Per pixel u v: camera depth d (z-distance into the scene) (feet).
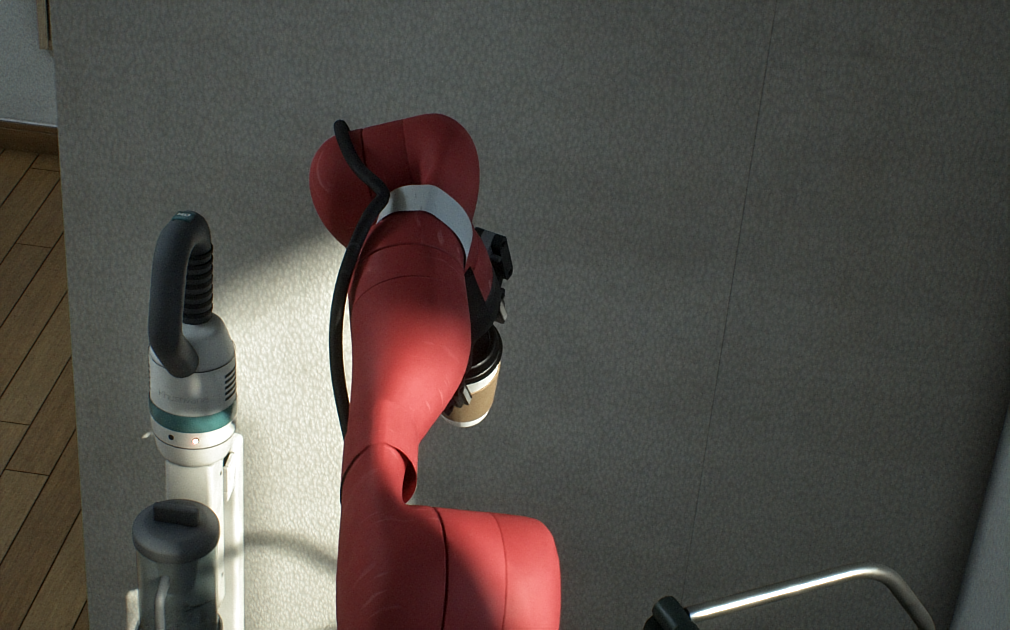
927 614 4.680
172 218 5.405
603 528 6.367
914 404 5.940
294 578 6.671
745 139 5.536
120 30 5.623
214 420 5.764
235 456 6.184
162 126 5.777
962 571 6.259
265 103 5.687
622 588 6.493
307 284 6.010
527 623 3.022
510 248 5.839
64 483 9.976
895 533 6.214
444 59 5.530
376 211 3.589
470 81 5.557
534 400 6.128
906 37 5.302
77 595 9.250
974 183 5.511
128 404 6.361
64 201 5.968
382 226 3.595
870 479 6.114
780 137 5.517
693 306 5.860
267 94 5.670
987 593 5.842
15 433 10.312
